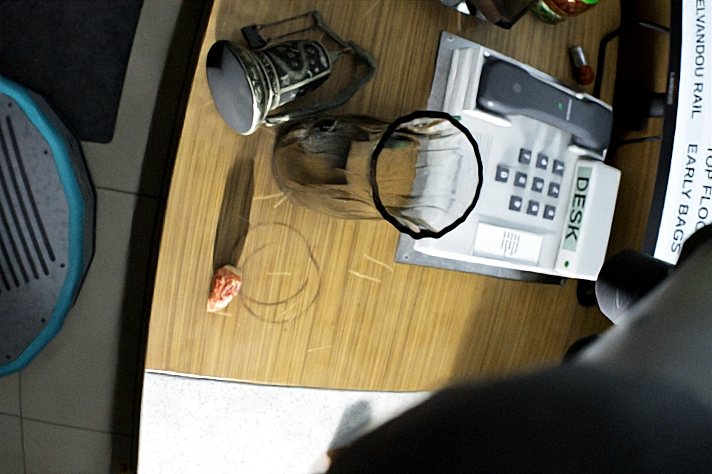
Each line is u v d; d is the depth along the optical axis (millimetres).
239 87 366
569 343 599
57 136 805
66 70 1007
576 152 510
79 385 1124
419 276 508
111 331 1136
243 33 397
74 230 837
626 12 560
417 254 500
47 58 986
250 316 457
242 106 376
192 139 417
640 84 571
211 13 405
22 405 1076
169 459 451
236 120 395
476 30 489
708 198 408
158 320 430
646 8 573
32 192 799
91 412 1142
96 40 1019
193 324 441
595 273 507
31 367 1075
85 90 1031
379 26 455
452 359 539
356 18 447
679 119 449
